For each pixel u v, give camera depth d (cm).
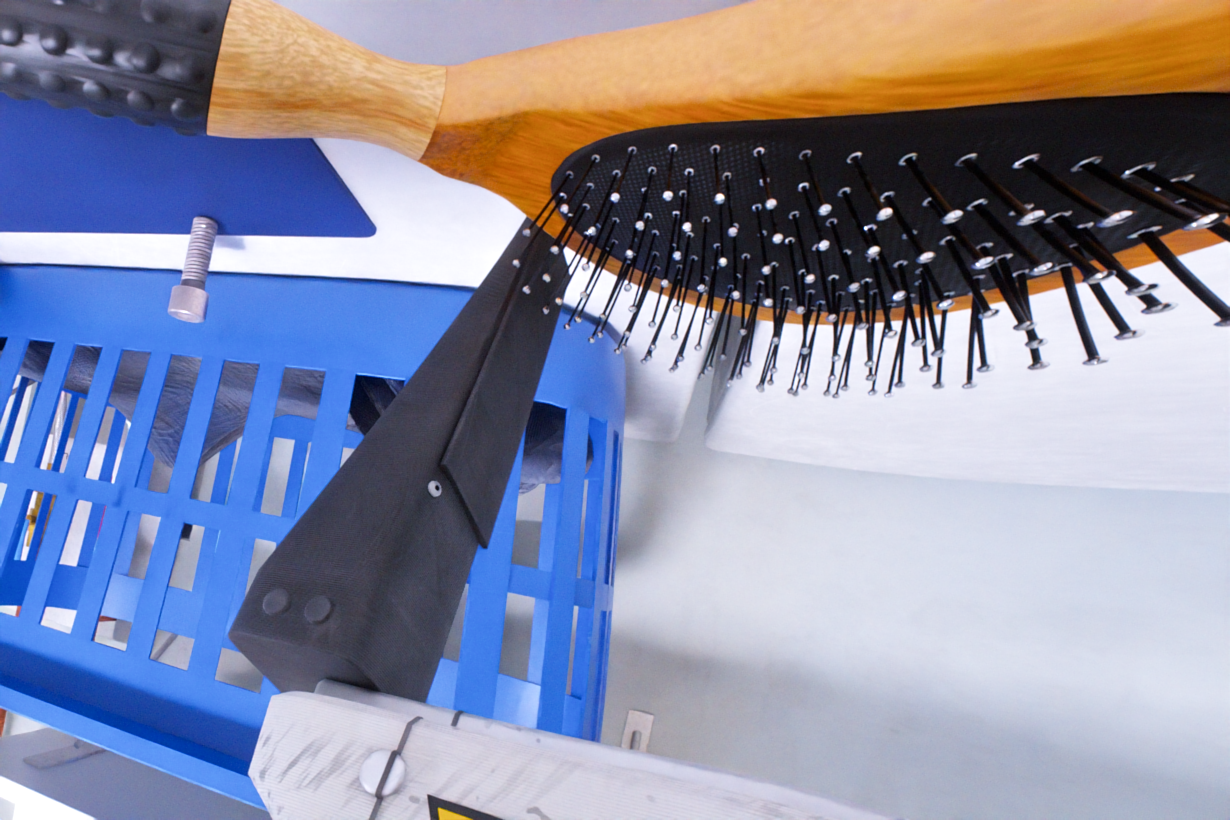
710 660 71.9
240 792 35.7
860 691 66.5
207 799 74.0
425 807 8.8
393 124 12.6
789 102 10.9
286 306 42.0
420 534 12.2
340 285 41.2
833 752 66.8
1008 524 64.6
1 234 46.6
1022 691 63.5
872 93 10.7
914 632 65.6
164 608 79.6
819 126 11.1
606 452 38.7
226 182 32.4
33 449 47.0
